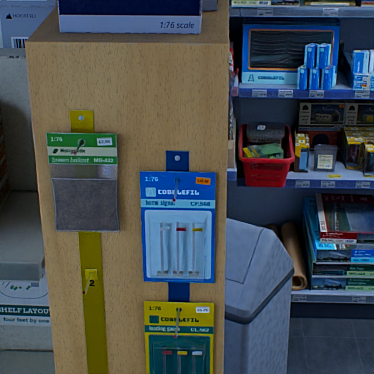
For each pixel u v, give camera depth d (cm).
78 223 118.9
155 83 110.7
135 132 114.0
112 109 112.6
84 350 130.9
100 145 113.7
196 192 116.9
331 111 366.4
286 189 394.2
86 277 124.3
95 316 127.6
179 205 118.0
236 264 257.4
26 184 162.4
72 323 128.7
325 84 332.6
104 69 110.2
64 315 128.1
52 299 126.9
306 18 340.3
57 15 122.8
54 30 114.6
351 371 325.9
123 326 128.5
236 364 261.8
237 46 364.3
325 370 326.5
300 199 396.2
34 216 152.9
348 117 367.5
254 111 377.5
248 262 256.0
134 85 111.0
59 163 115.3
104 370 132.2
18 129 157.3
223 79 110.0
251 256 256.3
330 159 350.4
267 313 267.0
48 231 121.6
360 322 356.7
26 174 161.5
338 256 344.5
